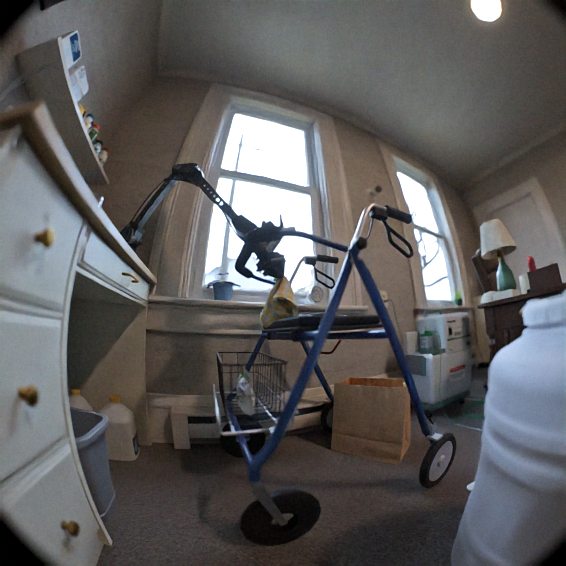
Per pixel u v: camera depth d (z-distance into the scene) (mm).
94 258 338
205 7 662
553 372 106
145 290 740
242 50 1116
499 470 125
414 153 2238
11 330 107
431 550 143
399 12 673
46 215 169
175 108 1120
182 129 1103
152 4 428
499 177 2053
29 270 147
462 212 2508
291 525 286
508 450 127
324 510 367
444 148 2058
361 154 1739
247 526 239
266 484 499
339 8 744
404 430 589
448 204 2315
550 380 105
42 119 89
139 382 683
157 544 165
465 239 2282
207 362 875
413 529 227
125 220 861
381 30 877
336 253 1278
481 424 617
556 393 91
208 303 889
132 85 852
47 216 172
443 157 2215
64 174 173
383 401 668
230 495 423
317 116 1643
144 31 580
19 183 101
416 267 1586
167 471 478
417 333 1165
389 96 1532
